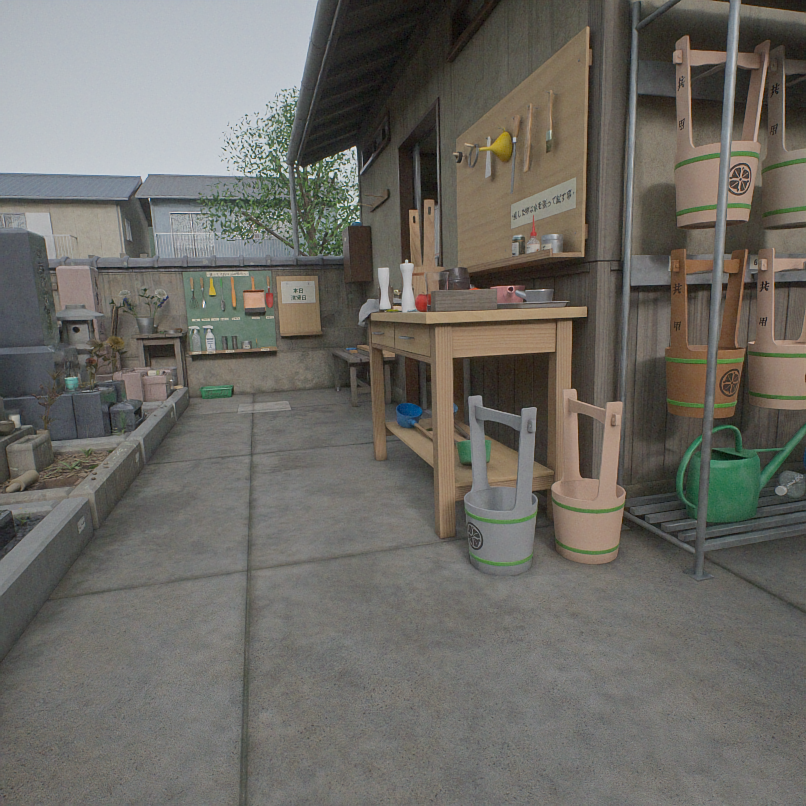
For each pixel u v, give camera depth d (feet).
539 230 7.016
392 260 14.949
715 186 5.256
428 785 3.102
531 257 6.479
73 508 6.331
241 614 4.935
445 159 10.431
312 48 10.501
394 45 12.198
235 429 12.865
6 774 3.279
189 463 10.043
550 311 6.182
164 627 4.771
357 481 8.644
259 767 3.265
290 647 4.424
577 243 6.225
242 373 18.491
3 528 5.602
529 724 3.526
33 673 4.210
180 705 3.809
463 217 9.453
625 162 5.969
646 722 3.508
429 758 3.287
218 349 18.111
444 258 10.918
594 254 6.092
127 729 3.604
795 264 5.945
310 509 7.493
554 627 4.571
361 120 17.418
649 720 3.524
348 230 17.059
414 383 14.500
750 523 5.725
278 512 7.423
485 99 8.539
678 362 5.714
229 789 3.121
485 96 8.530
